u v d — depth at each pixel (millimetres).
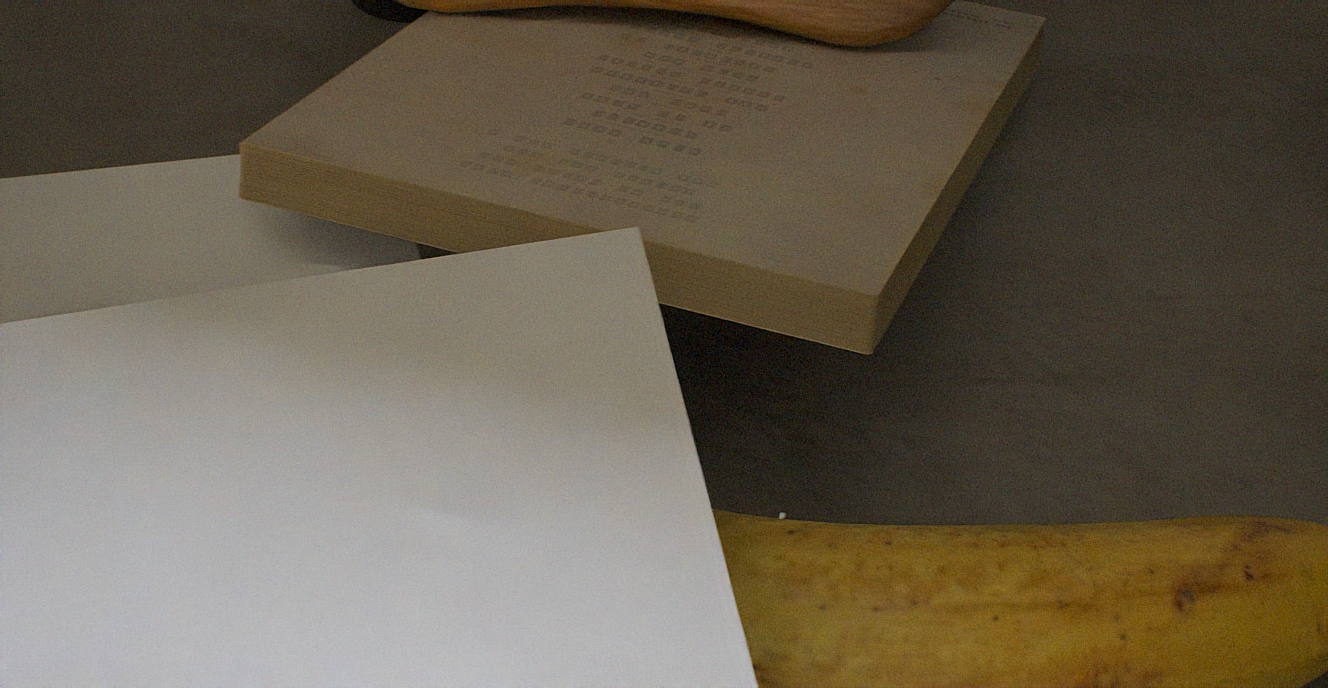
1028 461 552
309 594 388
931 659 433
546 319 444
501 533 396
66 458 423
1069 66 683
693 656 368
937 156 551
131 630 385
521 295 451
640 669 367
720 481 540
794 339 580
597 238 465
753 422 556
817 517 533
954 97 589
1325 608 466
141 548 401
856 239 503
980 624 435
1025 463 552
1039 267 609
